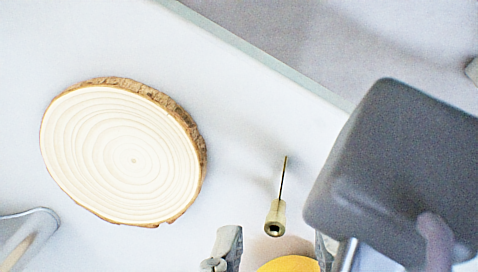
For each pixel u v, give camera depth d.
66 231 0.346
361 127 0.067
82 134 0.281
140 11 0.243
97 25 0.252
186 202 0.293
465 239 0.061
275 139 0.267
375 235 0.069
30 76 0.279
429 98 0.069
